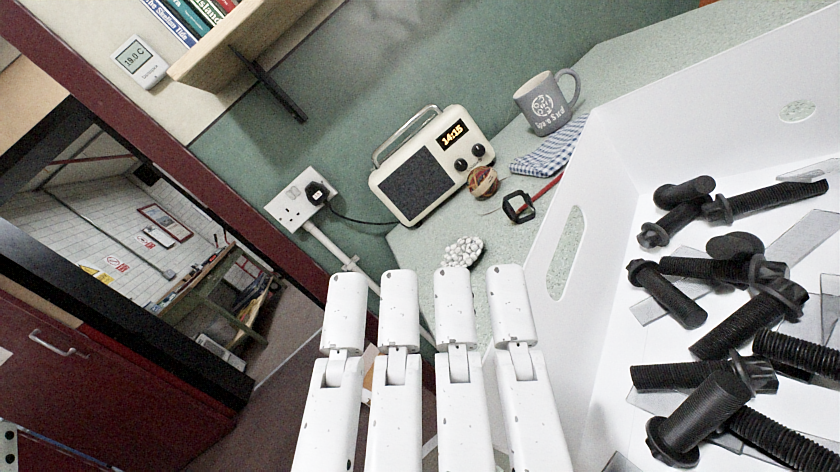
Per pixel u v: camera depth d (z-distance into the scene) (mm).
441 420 95
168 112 705
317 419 98
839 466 150
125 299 2413
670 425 188
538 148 640
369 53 764
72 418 2241
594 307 279
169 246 4039
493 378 195
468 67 824
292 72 738
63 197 3343
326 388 103
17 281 2032
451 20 786
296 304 3701
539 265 240
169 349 2402
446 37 793
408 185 714
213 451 2403
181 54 683
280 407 2218
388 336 113
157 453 2444
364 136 811
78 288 2193
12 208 2831
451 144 695
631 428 226
